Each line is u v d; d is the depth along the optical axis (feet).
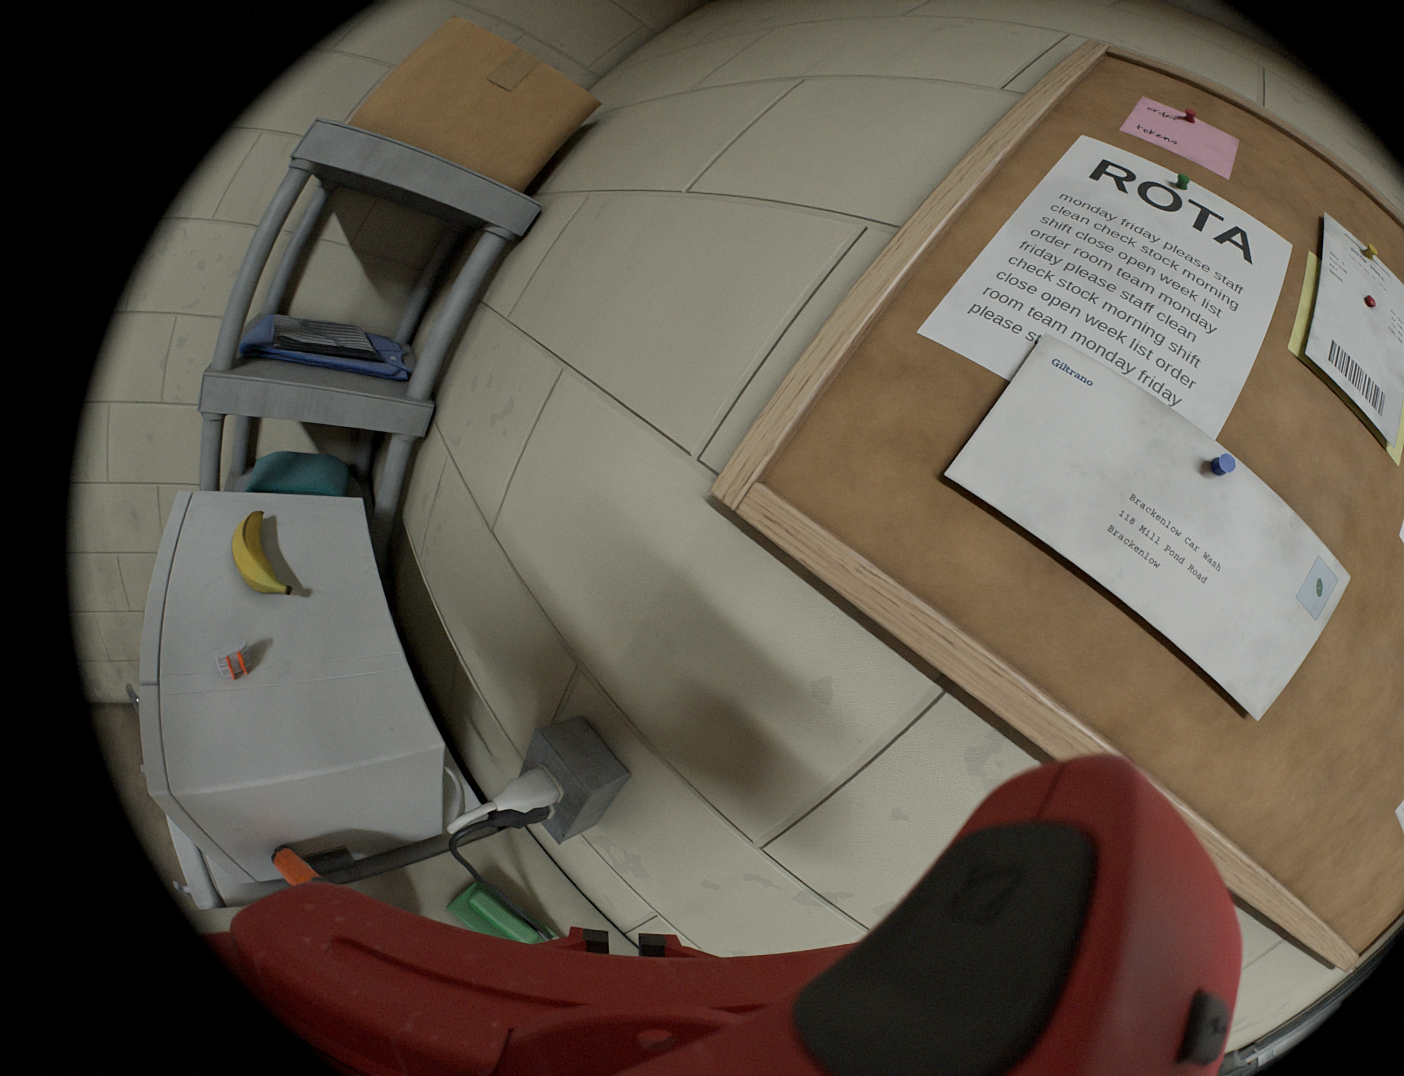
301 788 0.489
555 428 1.141
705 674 0.895
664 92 1.098
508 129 0.978
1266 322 0.371
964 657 0.599
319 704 0.680
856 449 0.698
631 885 1.064
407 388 1.503
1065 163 0.492
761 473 0.755
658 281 0.978
